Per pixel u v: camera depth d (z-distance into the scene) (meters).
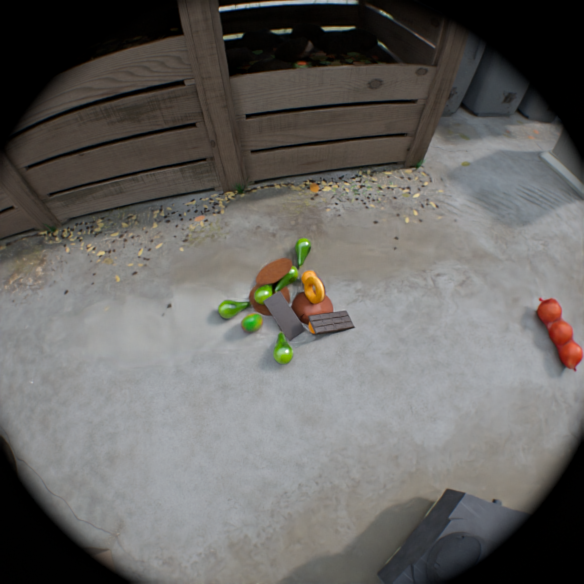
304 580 0.659
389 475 0.785
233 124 1.060
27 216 1.161
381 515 0.735
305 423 0.861
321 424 0.858
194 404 0.891
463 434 0.829
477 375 0.915
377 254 1.158
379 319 1.021
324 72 0.969
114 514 0.733
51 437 0.831
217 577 0.662
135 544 0.695
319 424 0.858
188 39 0.768
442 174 1.399
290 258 1.156
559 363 0.920
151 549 0.691
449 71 0.995
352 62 1.217
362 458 0.810
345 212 1.272
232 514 0.744
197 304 1.062
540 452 0.783
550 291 1.064
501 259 1.141
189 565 0.675
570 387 0.875
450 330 0.995
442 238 1.195
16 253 1.209
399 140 1.296
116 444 0.830
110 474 0.787
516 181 1.388
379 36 1.380
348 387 0.910
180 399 0.899
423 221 1.242
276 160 1.273
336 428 0.852
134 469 0.797
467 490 0.752
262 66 1.066
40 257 1.190
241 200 1.318
